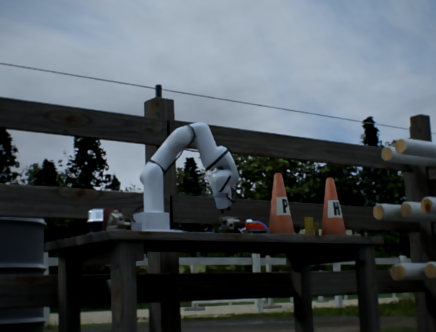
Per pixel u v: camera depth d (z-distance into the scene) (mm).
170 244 3090
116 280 2775
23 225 3788
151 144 3639
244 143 3994
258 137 4062
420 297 4790
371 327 3513
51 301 3188
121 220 2831
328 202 3633
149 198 3036
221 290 3739
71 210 3316
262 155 4061
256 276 3890
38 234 3895
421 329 4765
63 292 3112
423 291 4682
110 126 3511
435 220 4484
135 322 2762
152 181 3046
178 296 3578
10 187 3164
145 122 3634
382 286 4460
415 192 4887
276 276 3972
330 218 3604
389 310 13033
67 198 3315
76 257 3155
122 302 2744
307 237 3333
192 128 3134
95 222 3060
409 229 4700
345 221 4362
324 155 4349
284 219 3408
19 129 3236
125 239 2774
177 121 3751
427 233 4596
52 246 3114
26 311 3732
